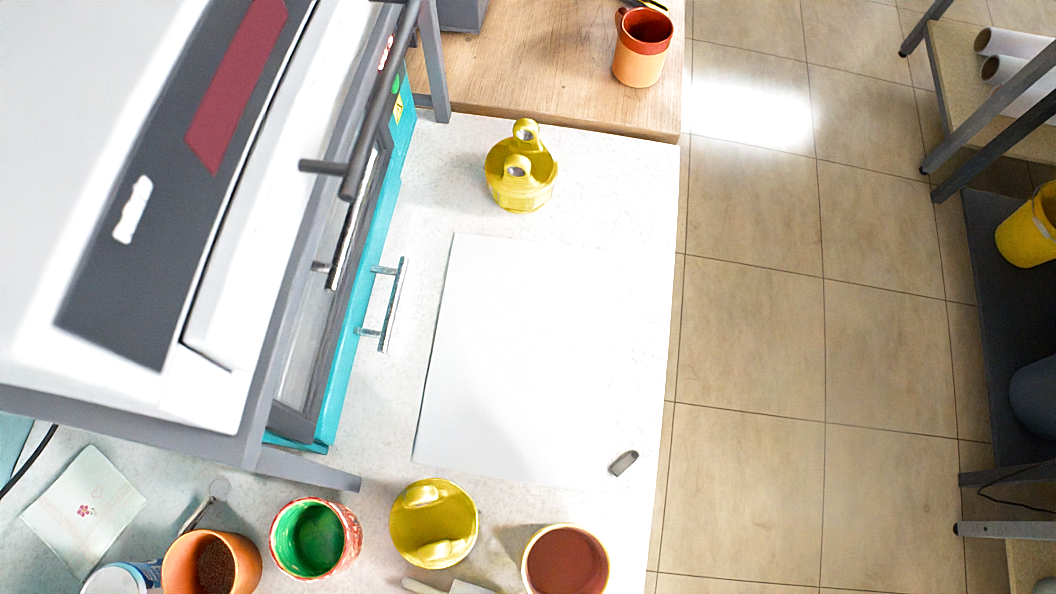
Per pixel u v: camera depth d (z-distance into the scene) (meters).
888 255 1.760
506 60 0.882
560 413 0.692
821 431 1.556
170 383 0.280
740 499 1.488
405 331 0.725
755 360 1.624
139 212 0.234
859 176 1.863
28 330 0.189
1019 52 1.774
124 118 0.222
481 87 0.862
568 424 0.688
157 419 0.372
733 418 1.564
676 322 1.657
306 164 0.357
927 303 1.705
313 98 0.362
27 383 0.313
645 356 0.723
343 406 0.689
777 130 1.913
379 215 0.700
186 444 0.367
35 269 0.196
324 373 0.583
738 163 1.857
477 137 0.829
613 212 0.792
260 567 0.610
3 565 0.604
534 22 0.914
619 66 0.847
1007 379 1.498
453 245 0.764
